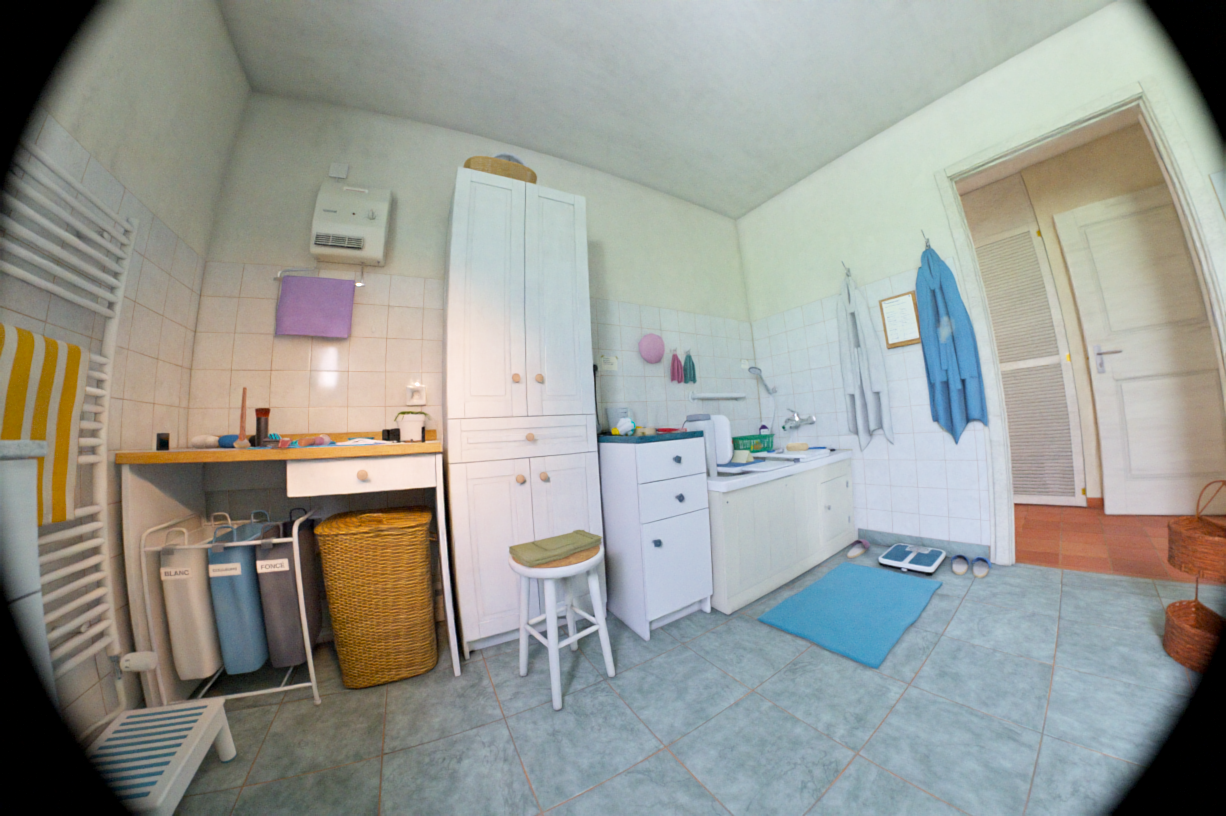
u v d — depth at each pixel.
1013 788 0.430
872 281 1.918
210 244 1.096
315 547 1.191
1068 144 1.602
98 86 0.483
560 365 1.458
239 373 1.124
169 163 0.799
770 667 1.001
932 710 0.688
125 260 0.627
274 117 1.239
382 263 1.429
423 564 1.085
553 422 1.408
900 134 1.690
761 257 2.632
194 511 0.929
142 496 0.696
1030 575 1.158
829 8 1.111
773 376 2.552
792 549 1.629
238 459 0.794
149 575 0.680
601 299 2.039
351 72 1.244
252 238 1.184
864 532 1.926
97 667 0.495
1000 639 0.862
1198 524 0.587
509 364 1.352
